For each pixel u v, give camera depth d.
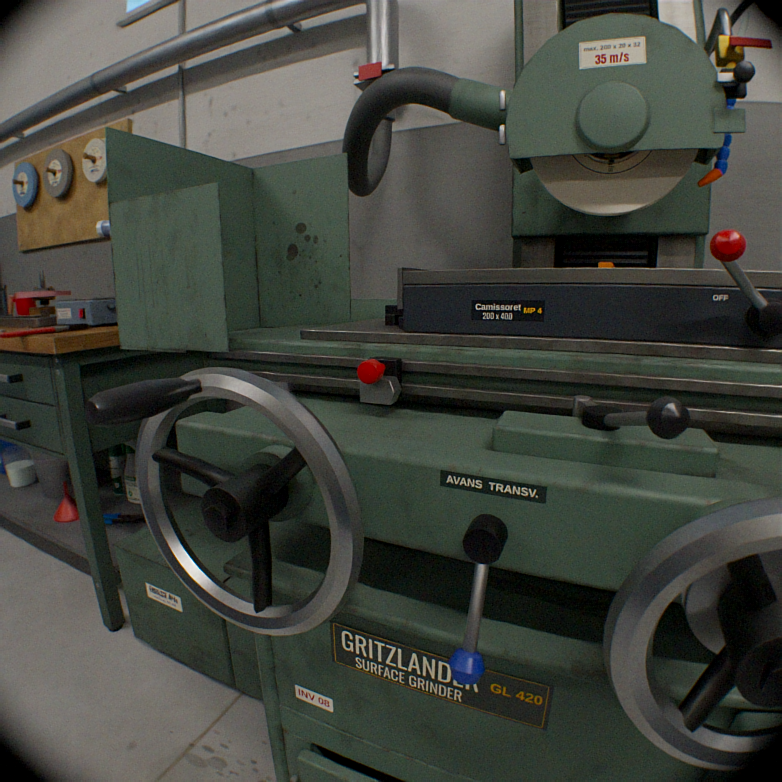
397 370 0.447
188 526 1.179
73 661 1.087
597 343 0.410
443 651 0.368
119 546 1.071
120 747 0.856
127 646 1.162
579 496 0.278
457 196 1.168
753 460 0.322
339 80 1.236
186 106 1.473
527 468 0.301
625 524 0.269
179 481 1.832
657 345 0.389
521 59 0.779
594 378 0.387
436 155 1.169
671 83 0.438
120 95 1.595
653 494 0.261
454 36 1.088
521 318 0.437
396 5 1.033
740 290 0.357
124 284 0.590
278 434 0.376
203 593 0.349
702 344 0.380
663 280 0.381
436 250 1.217
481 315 0.453
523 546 0.299
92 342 1.085
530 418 0.352
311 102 1.284
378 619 0.371
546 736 0.343
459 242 1.188
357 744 0.435
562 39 0.472
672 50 0.429
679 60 0.429
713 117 0.428
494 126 0.560
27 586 1.379
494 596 0.391
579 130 0.481
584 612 0.365
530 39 0.755
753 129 0.869
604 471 0.293
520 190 0.787
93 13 1.593
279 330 0.663
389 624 0.367
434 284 0.469
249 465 0.363
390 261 1.277
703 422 0.392
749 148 0.881
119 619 1.220
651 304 0.389
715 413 0.351
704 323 0.374
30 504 1.546
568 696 0.329
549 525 0.289
